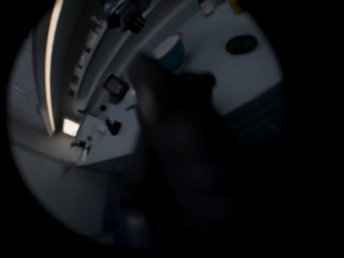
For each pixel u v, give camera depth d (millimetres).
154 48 527
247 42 93
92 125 531
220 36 151
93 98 873
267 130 273
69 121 932
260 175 259
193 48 215
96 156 411
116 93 481
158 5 341
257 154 419
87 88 714
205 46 180
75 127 1030
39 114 538
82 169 1110
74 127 1029
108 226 823
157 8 354
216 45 152
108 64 571
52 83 511
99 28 376
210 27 194
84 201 863
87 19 363
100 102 893
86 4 293
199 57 181
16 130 631
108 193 1163
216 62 138
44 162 767
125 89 479
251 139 345
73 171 999
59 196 689
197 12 334
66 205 682
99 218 834
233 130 211
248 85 83
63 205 657
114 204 1107
